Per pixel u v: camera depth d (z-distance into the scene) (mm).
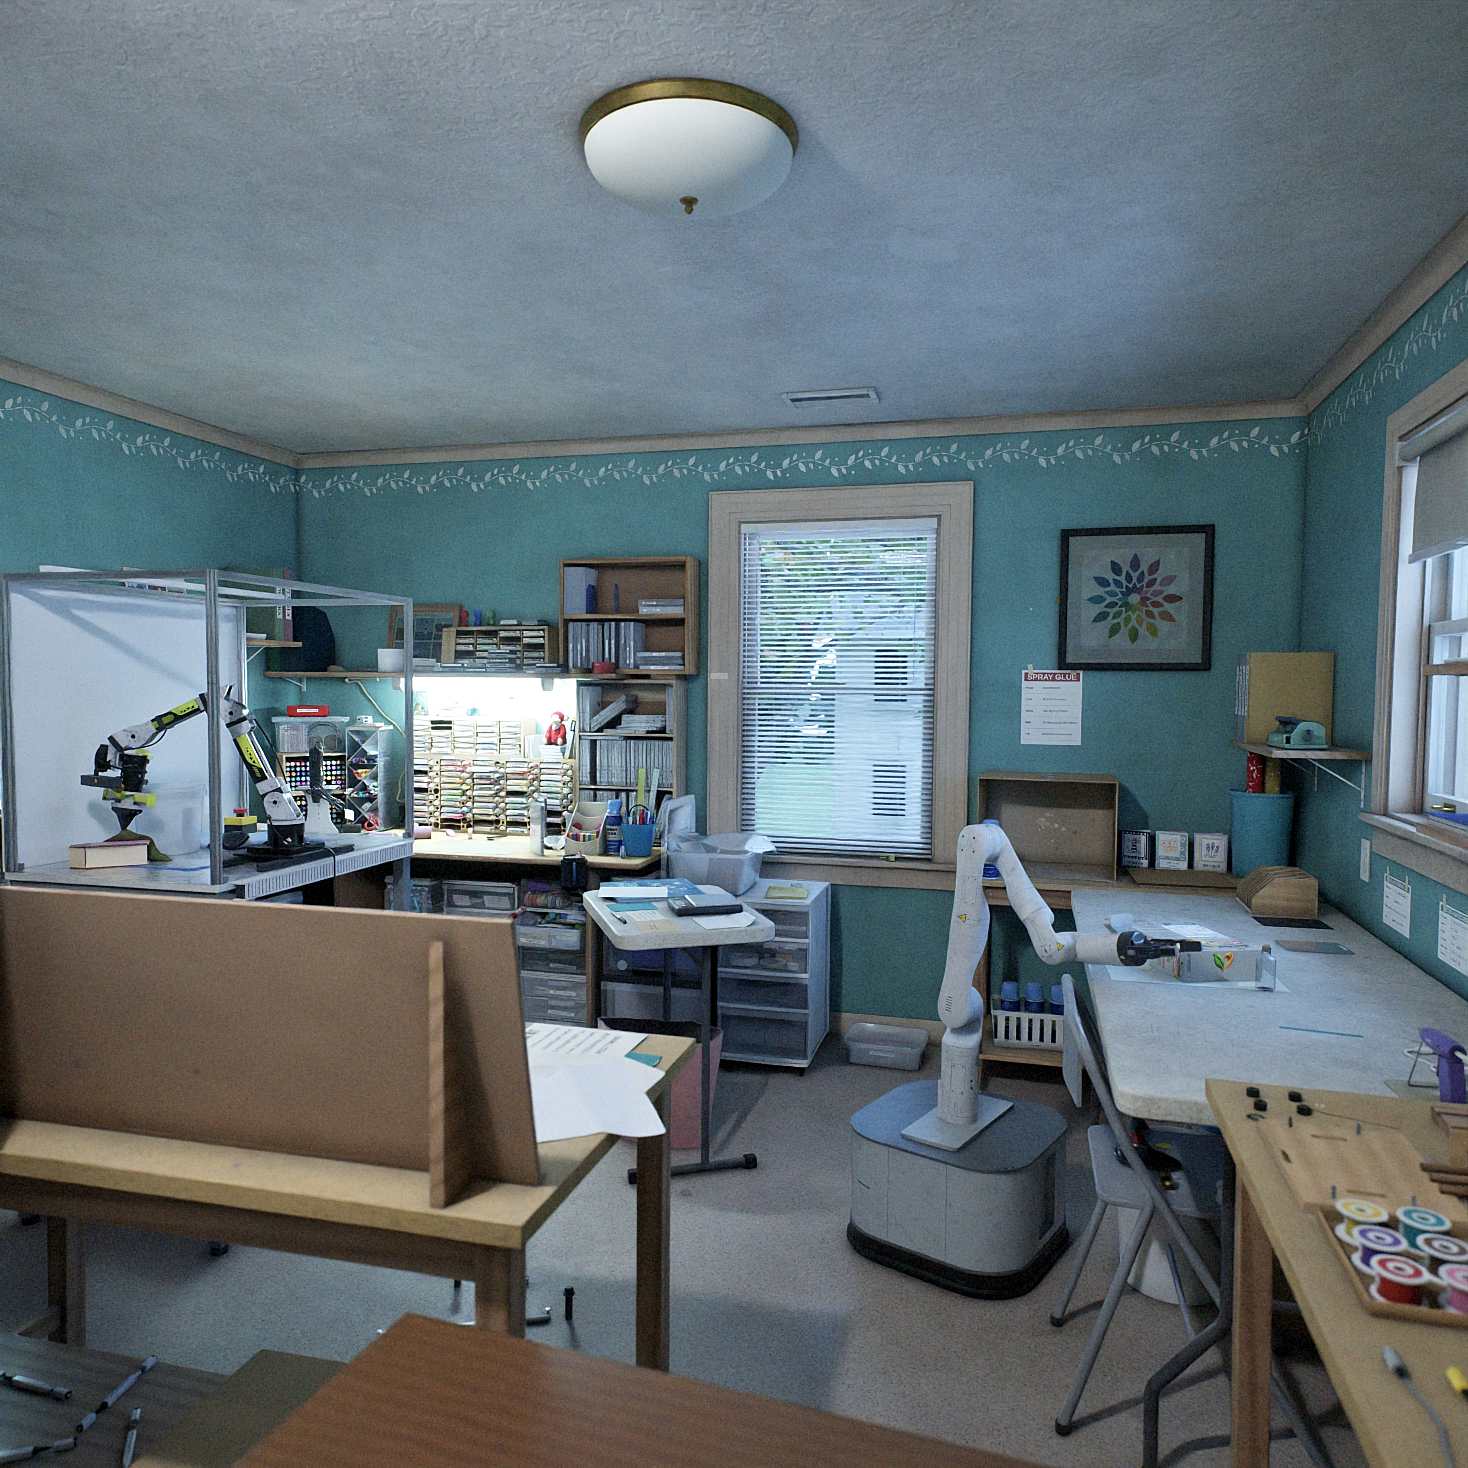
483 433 4343
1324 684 3376
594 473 4465
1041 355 3271
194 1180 1296
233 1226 1336
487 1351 939
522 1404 871
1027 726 4062
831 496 4196
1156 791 3956
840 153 2044
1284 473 3798
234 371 3520
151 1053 1377
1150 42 1696
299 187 2210
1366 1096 1588
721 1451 820
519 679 4332
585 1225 2781
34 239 2496
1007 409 3905
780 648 4310
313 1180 1291
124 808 2835
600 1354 2253
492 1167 1283
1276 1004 2247
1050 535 4009
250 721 2932
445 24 1662
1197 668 3880
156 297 2854
